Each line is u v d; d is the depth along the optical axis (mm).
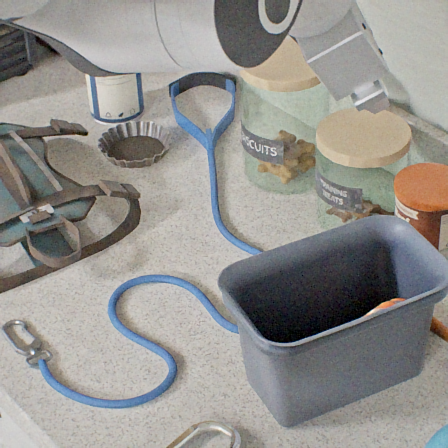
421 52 1398
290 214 1451
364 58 943
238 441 1139
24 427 1215
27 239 1364
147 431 1173
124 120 1625
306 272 1189
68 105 1679
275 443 1153
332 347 1117
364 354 1147
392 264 1220
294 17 820
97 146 1557
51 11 796
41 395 1219
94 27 830
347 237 1198
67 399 1213
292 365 1104
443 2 1332
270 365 1111
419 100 1438
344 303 1229
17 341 1287
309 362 1115
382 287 1242
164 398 1209
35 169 1458
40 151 1502
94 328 1299
